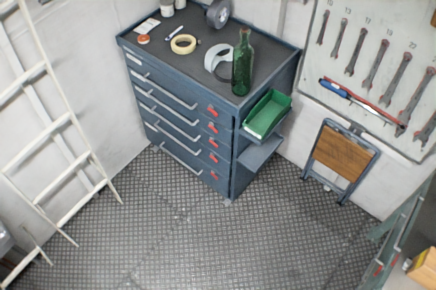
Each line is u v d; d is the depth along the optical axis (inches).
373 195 73.09
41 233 70.41
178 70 53.93
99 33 55.56
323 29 48.30
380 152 63.10
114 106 70.02
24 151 46.94
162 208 79.49
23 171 57.03
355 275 69.54
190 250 73.70
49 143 59.56
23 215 62.42
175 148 75.80
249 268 71.34
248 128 51.71
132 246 73.95
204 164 70.77
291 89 69.04
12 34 41.03
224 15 59.60
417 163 52.54
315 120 70.39
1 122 47.43
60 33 48.63
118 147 79.18
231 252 73.47
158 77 58.26
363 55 47.03
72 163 59.02
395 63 43.90
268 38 58.79
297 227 76.72
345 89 53.96
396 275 36.03
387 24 40.69
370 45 44.98
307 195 81.40
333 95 56.76
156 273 70.51
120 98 70.23
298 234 75.73
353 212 78.54
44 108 54.24
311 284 68.91
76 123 53.04
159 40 58.44
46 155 60.42
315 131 72.75
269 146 62.13
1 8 31.32
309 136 75.31
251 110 52.14
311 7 52.05
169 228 76.64
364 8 41.55
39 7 42.47
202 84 52.12
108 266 71.01
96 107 65.54
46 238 72.92
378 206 74.33
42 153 59.23
